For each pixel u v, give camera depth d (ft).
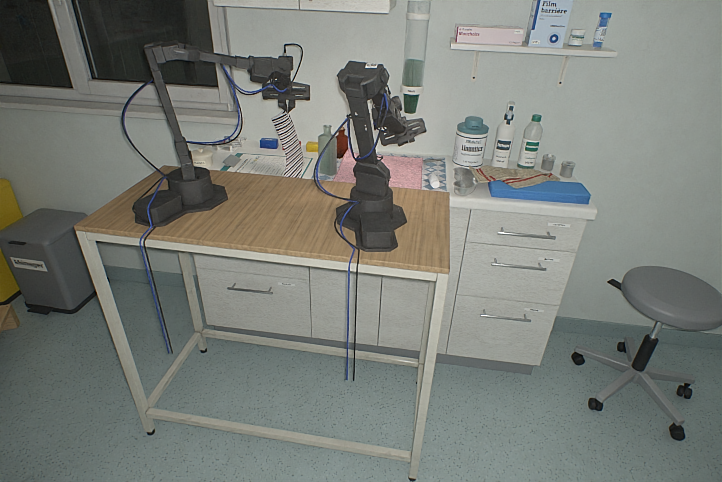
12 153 7.332
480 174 5.521
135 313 7.606
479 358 6.669
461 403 6.212
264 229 4.136
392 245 3.905
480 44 5.042
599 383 6.593
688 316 5.149
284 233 4.085
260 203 4.589
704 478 5.378
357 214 4.222
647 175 6.052
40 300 7.498
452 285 5.835
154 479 5.168
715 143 5.726
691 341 7.258
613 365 6.455
